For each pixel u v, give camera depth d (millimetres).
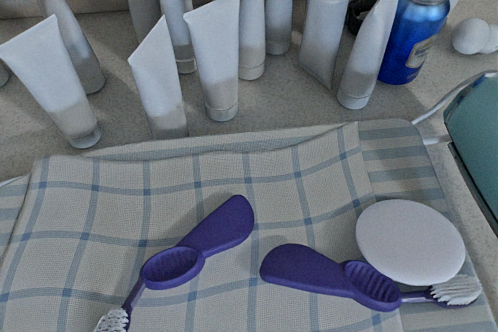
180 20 467
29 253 335
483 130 351
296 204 358
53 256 334
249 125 502
